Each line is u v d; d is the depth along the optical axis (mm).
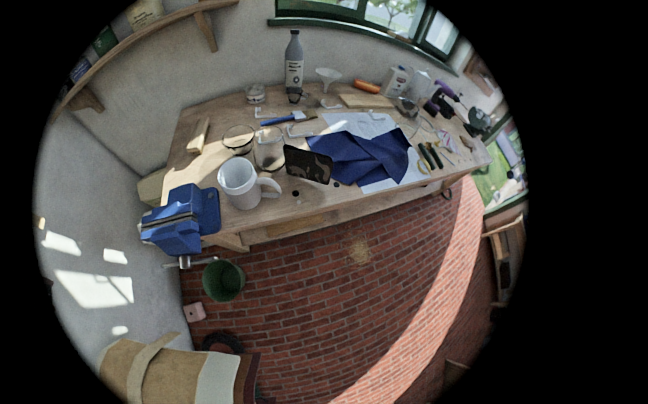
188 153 470
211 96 587
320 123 503
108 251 495
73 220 304
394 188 405
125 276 566
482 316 636
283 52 468
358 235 1223
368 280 1080
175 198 325
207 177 429
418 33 332
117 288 479
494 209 945
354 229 1243
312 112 510
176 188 338
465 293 860
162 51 306
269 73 555
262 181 312
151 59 311
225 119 526
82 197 370
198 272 1135
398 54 438
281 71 555
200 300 1049
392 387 618
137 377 159
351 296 1044
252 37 383
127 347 260
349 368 794
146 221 251
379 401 566
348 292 1058
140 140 630
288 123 503
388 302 992
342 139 469
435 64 419
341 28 348
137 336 458
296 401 682
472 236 1105
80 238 331
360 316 974
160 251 967
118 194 640
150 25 139
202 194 393
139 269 698
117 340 297
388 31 367
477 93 474
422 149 441
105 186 536
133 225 742
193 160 457
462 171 456
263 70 535
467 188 1377
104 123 413
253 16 301
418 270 1063
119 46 135
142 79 363
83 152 363
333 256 1170
